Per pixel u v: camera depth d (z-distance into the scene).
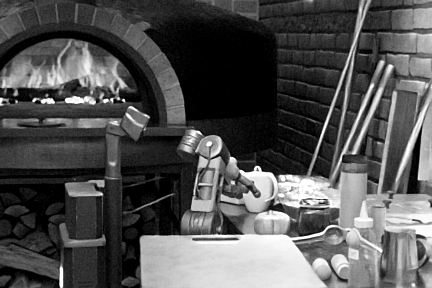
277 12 5.910
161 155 4.196
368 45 4.206
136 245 5.378
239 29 4.532
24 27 3.920
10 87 5.665
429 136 3.432
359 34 4.177
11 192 4.807
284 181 3.332
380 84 3.862
